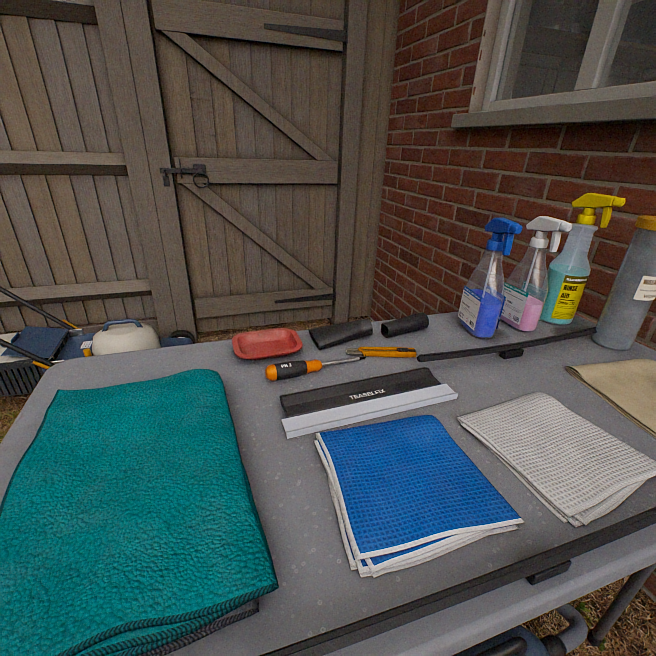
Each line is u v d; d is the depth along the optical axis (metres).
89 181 1.804
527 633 0.801
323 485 0.457
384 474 0.464
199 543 0.342
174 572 0.317
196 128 1.802
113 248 1.973
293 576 0.360
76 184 1.798
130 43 1.555
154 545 0.341
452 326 0.877
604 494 0.449
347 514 0.409
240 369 0.683
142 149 1.732
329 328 0.793
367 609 0.336
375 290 2.532
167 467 0.422
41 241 1.851
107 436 0.463
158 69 1.674
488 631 0.334
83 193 1.821
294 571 0.364
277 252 2.177
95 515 0.366
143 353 0.722
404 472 0.467
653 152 0.913
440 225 1.757
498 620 0.334
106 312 2.108
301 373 0.661
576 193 1.110
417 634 0.320
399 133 2.003
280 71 1.806
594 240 1.077
